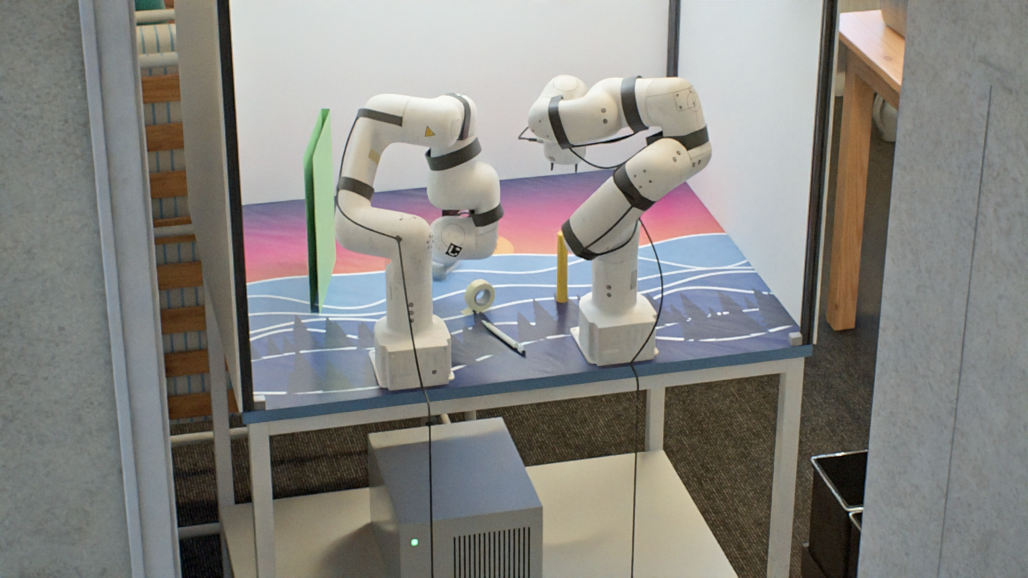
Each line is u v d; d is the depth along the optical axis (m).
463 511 4.057
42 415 2.547
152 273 2.500
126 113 2.396
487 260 3.998
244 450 5.106
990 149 2.192
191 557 4.692
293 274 3.941
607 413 5.274
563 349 3.680
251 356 3.652
